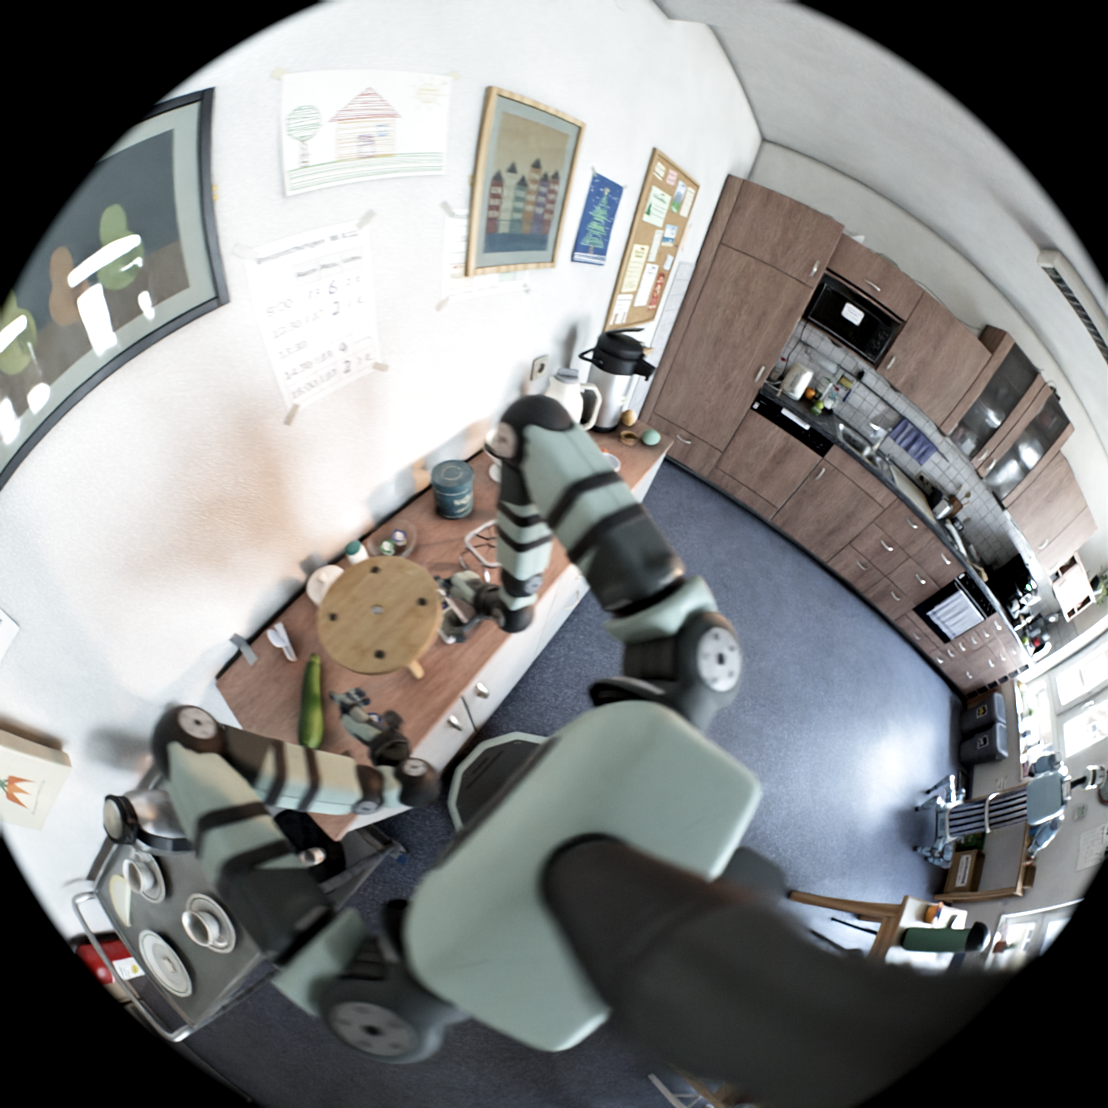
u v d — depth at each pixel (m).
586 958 0.068
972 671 1.699
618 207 0.727
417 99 0.178
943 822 1.048
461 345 0.710
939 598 1.717
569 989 0.116
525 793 0.212
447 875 0.170
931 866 1.036
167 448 0.283
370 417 0.627
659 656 0.298
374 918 0.844
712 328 1.731
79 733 0.186
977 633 1.550
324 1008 0.077
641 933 0.064
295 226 0.245
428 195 0.361
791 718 1.648
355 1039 0.065
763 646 1.884
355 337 0.475
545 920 0.144
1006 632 1.316
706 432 2.254
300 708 0.529
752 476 2.258
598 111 0.369
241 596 0.545
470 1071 0.415
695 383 2.055
